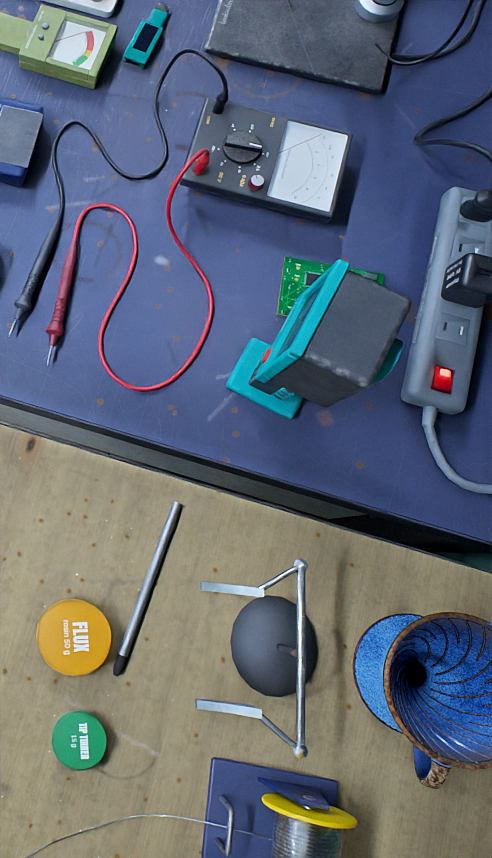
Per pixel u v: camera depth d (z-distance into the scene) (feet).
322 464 2.239
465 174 2.489
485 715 1.873
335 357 1.721
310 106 2.573
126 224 2.468
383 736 2.036
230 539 2.186
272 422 2.277
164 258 2.432
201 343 2.339
